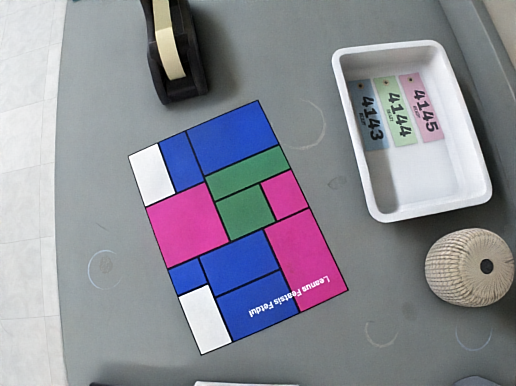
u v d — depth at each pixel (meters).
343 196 0.386
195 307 0.361
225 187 0.392
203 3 0.459
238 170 0.397
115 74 0.436
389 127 0.400
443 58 0.382
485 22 0.372
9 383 1.136
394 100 0.408
